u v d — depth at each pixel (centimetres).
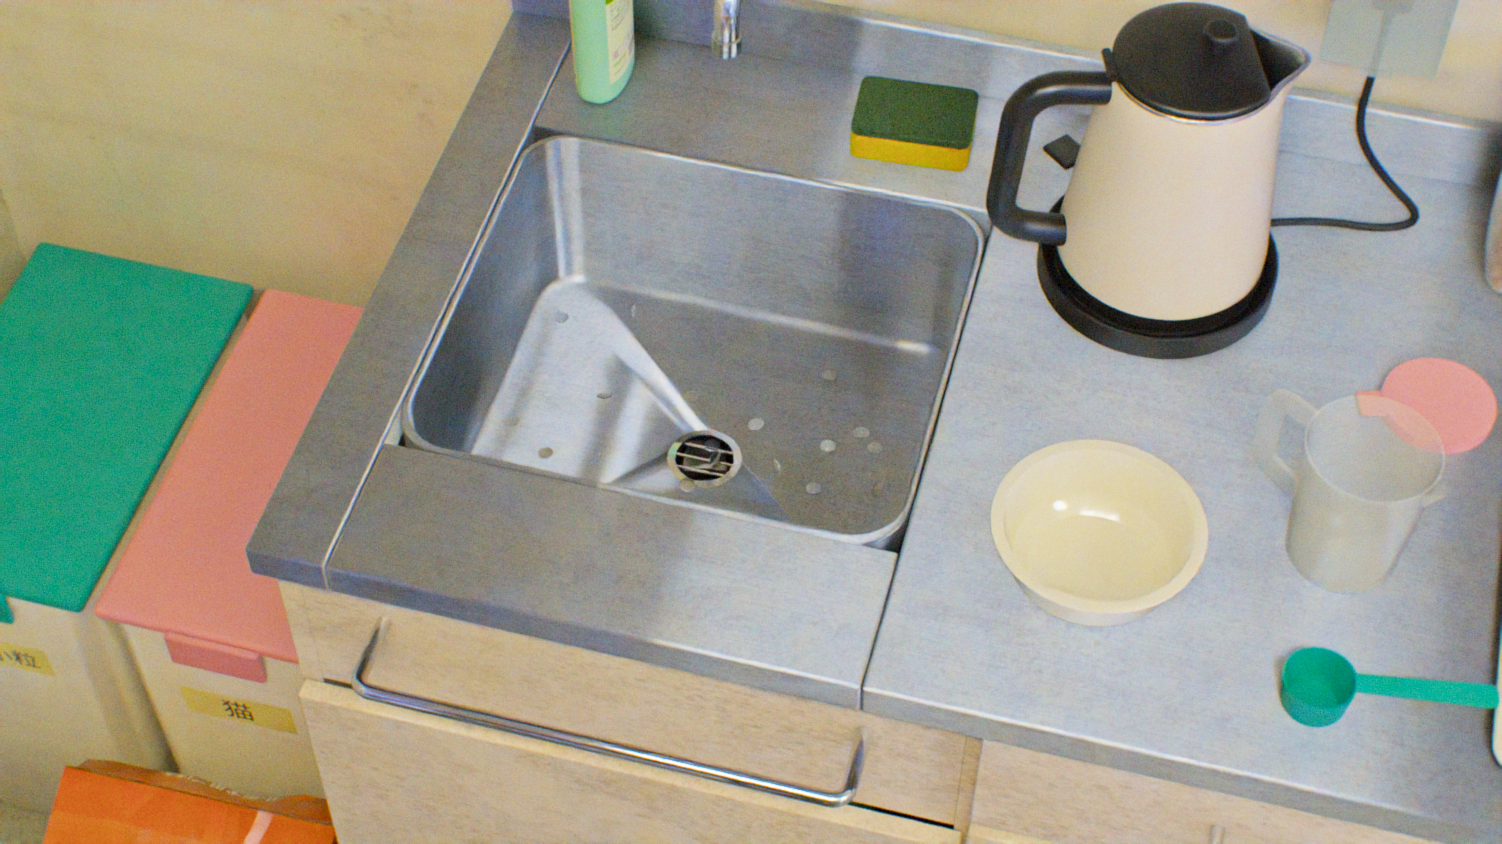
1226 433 169.4
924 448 168.5
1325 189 185.0
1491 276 178.2
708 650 157.4
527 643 168.1
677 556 162.3
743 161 186.7
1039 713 154.4
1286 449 168.5
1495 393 171.9
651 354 195.7
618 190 191.6
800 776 172.3
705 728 170.6
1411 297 177.8
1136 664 156.9
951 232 185.1
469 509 164.8
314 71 212.4
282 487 165.9
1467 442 167.7
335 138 218.6
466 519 164.2
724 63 193.9
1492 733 153.6
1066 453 161.8
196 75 217.0
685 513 164.7
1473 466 167.6
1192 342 172.3
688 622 158.9
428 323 175.7
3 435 220.7
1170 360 173.8
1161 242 166.9
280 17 208.2
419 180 220.0
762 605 159.8
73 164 231.6
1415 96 182.1
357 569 161.5
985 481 166.6
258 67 213.9
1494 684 156.0
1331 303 177.4
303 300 231.7
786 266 193.3
